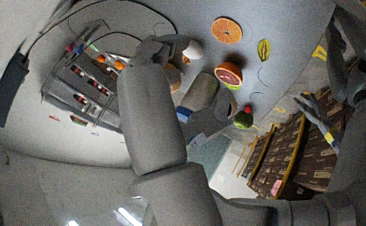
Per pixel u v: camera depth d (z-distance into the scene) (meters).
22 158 1.505
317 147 0.628
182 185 0.064
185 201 0.059
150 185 0.065
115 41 0.533
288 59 0.184
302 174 0.667
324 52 0.565
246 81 0.325
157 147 0.076
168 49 0.124
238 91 0.390
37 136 1.918
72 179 2.376
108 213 2.130
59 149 2.502
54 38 1.642
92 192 2.477
